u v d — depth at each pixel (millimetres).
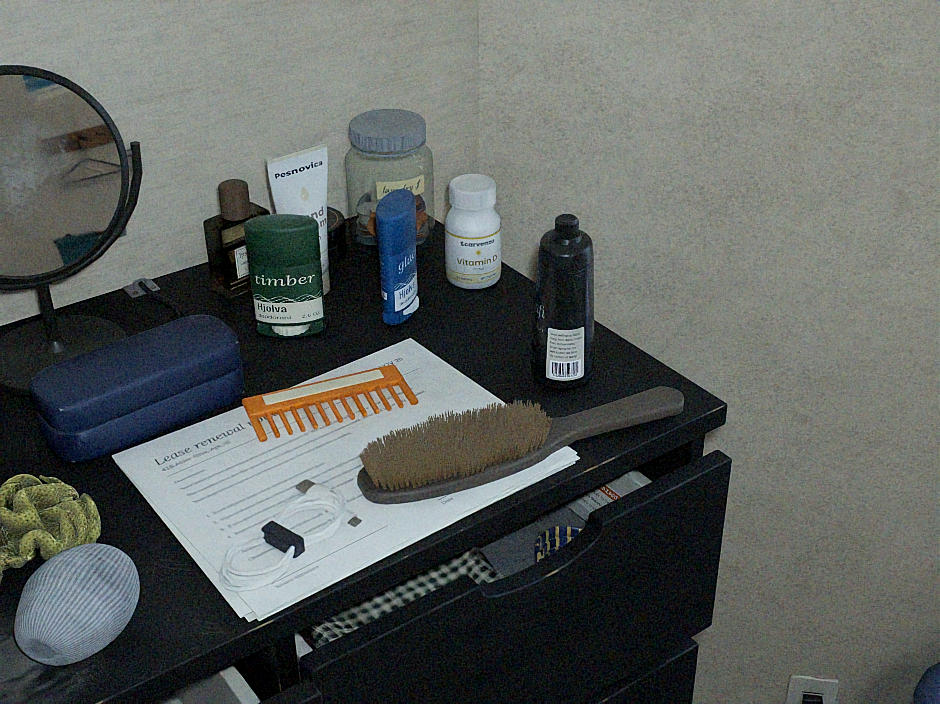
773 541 1665
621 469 974
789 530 1651
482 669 959
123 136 1174
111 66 1138
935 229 1398
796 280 1459
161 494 922
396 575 871
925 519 1606
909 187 1377
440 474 910
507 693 993
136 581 804
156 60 1161
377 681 890
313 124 1291
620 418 979
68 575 775
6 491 891
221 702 933
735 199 1418
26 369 1058
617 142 1405
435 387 1037
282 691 831
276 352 1095
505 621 950
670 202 1433
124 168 1033
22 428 1003
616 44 1346
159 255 1251
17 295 1180
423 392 1031
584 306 1007
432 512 901
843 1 1285
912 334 1471
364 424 994
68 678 778
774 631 1747
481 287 1182
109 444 965
